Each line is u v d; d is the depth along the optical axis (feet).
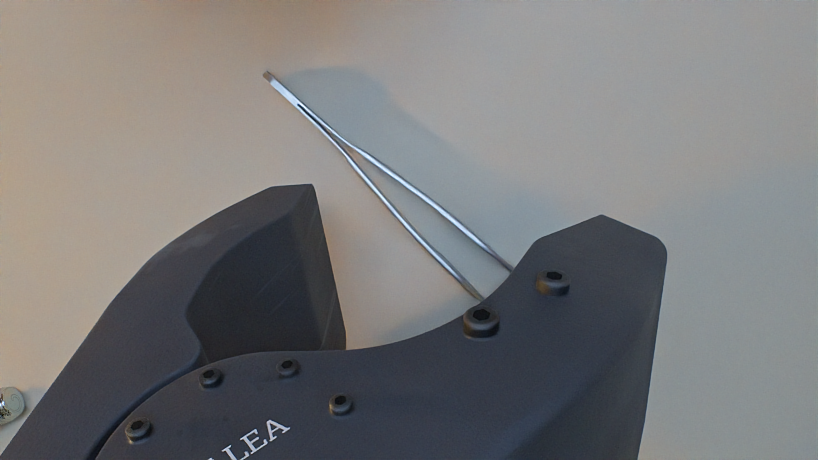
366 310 0.718
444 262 0.675
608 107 0.681
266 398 0.331
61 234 0.745
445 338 0.354
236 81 0.716
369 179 0.690
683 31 0.669
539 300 0.380
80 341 0.751
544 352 0.339
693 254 0.682
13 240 0.751
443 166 0.700
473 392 0.320
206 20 0.715
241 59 0.714
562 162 0.689
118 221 0.738
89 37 0.728
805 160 0.666
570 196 0.690
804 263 0.672
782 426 0.685
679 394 0.692
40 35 0.733
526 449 0.302
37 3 0.731
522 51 0.685
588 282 0.400
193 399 0.336
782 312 0.677
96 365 0.366
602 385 0.339
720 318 0.683
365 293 0.717
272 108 0.714
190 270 0.437
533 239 0.696
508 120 0.691
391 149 0.704
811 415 0.681
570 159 0.688
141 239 0.737
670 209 0.681
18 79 0.739
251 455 0.303
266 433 0.313
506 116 0.691
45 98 0.737
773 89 0.665
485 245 0.670
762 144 0.669
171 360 0.363
